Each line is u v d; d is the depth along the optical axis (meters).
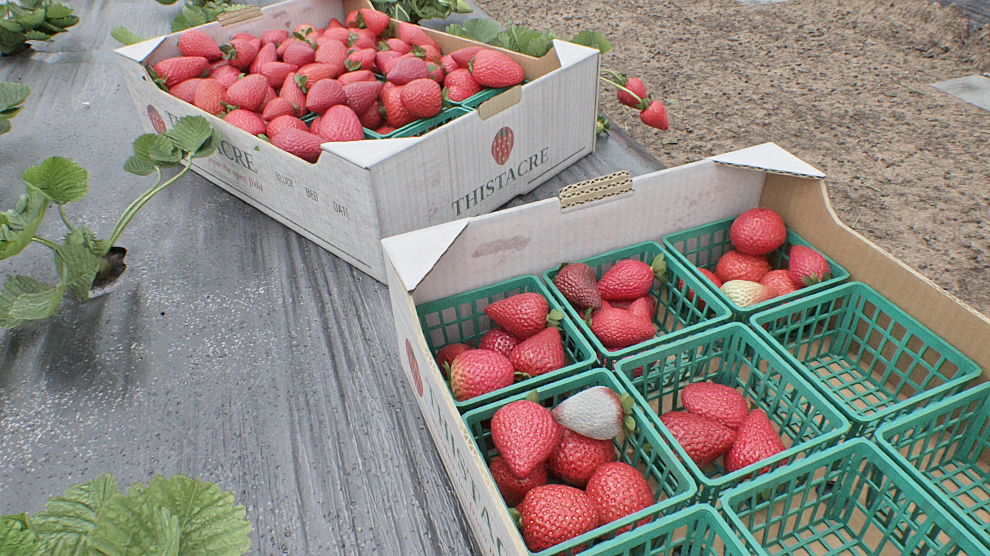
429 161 0.602
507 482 0.403
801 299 0.487
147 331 0.587
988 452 0.444
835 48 1.882
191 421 0.504
